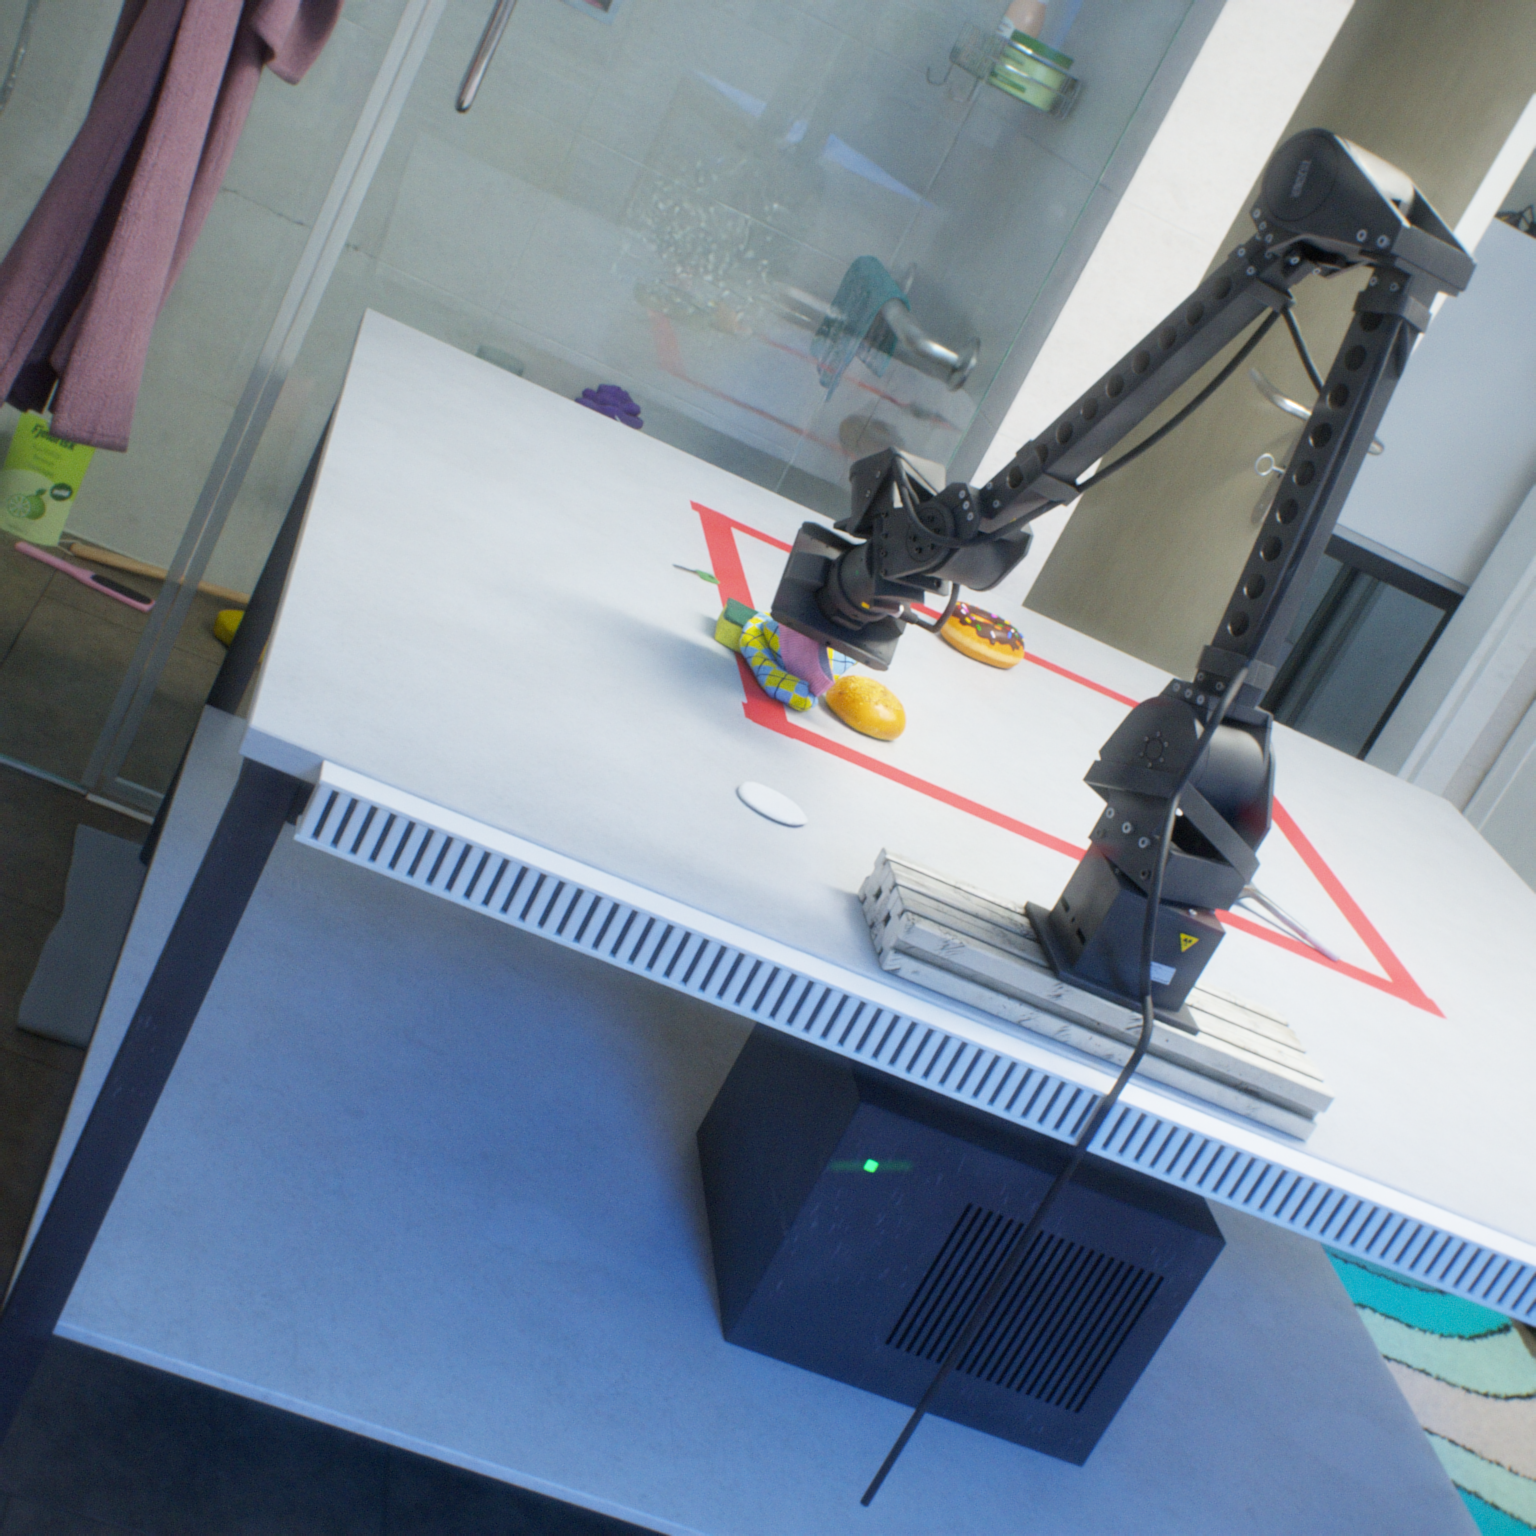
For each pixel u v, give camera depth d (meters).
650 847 1.558
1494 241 3.981
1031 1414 2.069
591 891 1.463
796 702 1.976
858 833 1.780
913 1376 2.041
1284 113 2.669
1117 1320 2.039
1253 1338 2.495
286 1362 1.712
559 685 1.762
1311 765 2.754
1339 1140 1.674
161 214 2.451
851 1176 1.955
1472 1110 1.878
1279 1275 2.671
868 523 1.880
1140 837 1.580
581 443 2.483
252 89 2.523
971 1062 1.542
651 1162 2.227
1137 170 2.678
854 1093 1.950
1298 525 1.557
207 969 1.504
